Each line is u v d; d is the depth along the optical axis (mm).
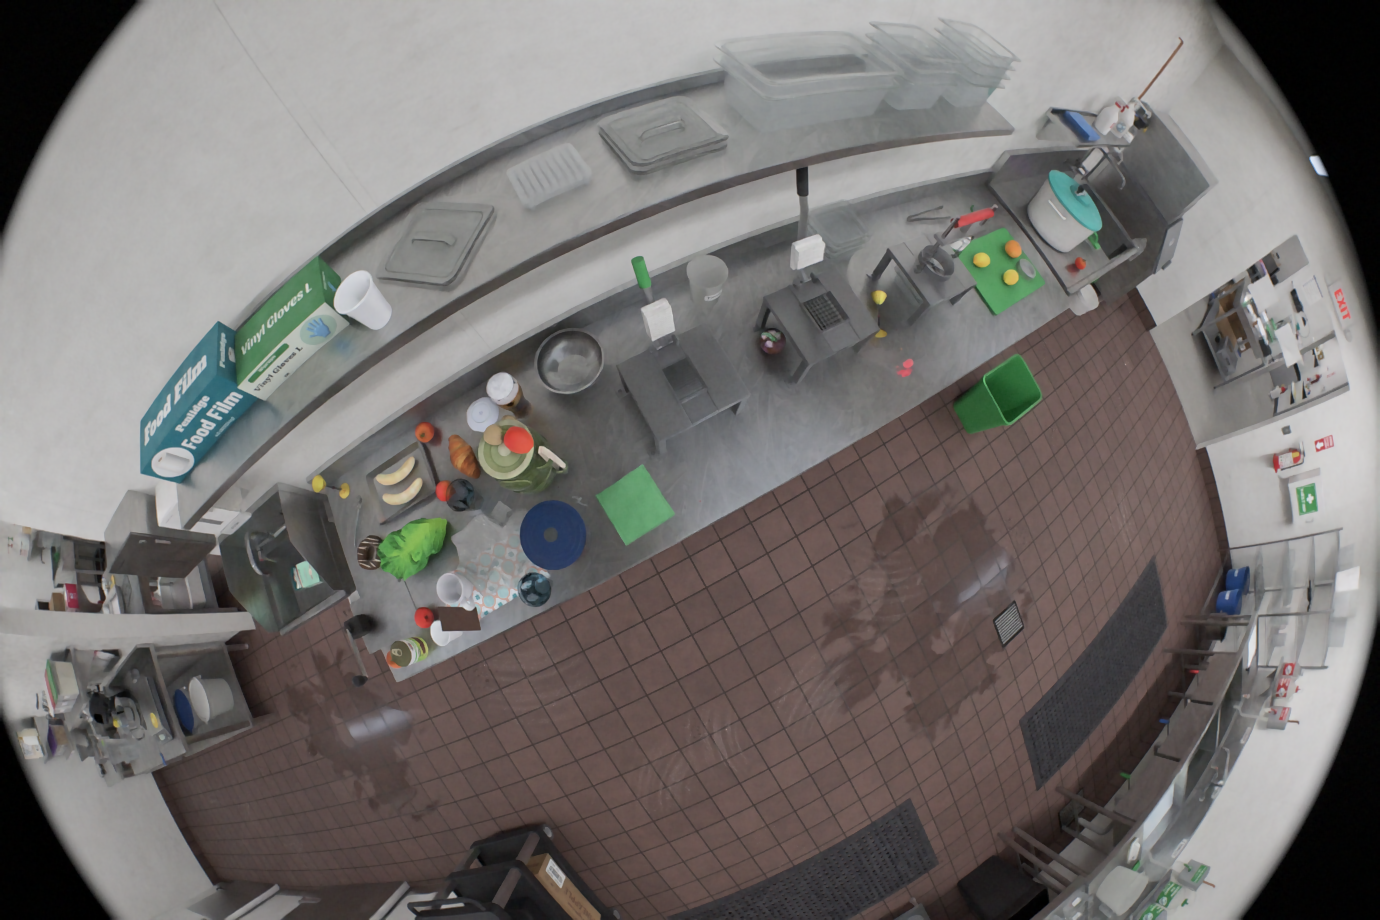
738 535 2152
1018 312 1399
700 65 642
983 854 1784
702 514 1267
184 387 455
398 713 1973
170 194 260
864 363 1346
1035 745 1909
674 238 1188
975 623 2068
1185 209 1202
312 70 294
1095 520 2158
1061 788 1793
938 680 2020
